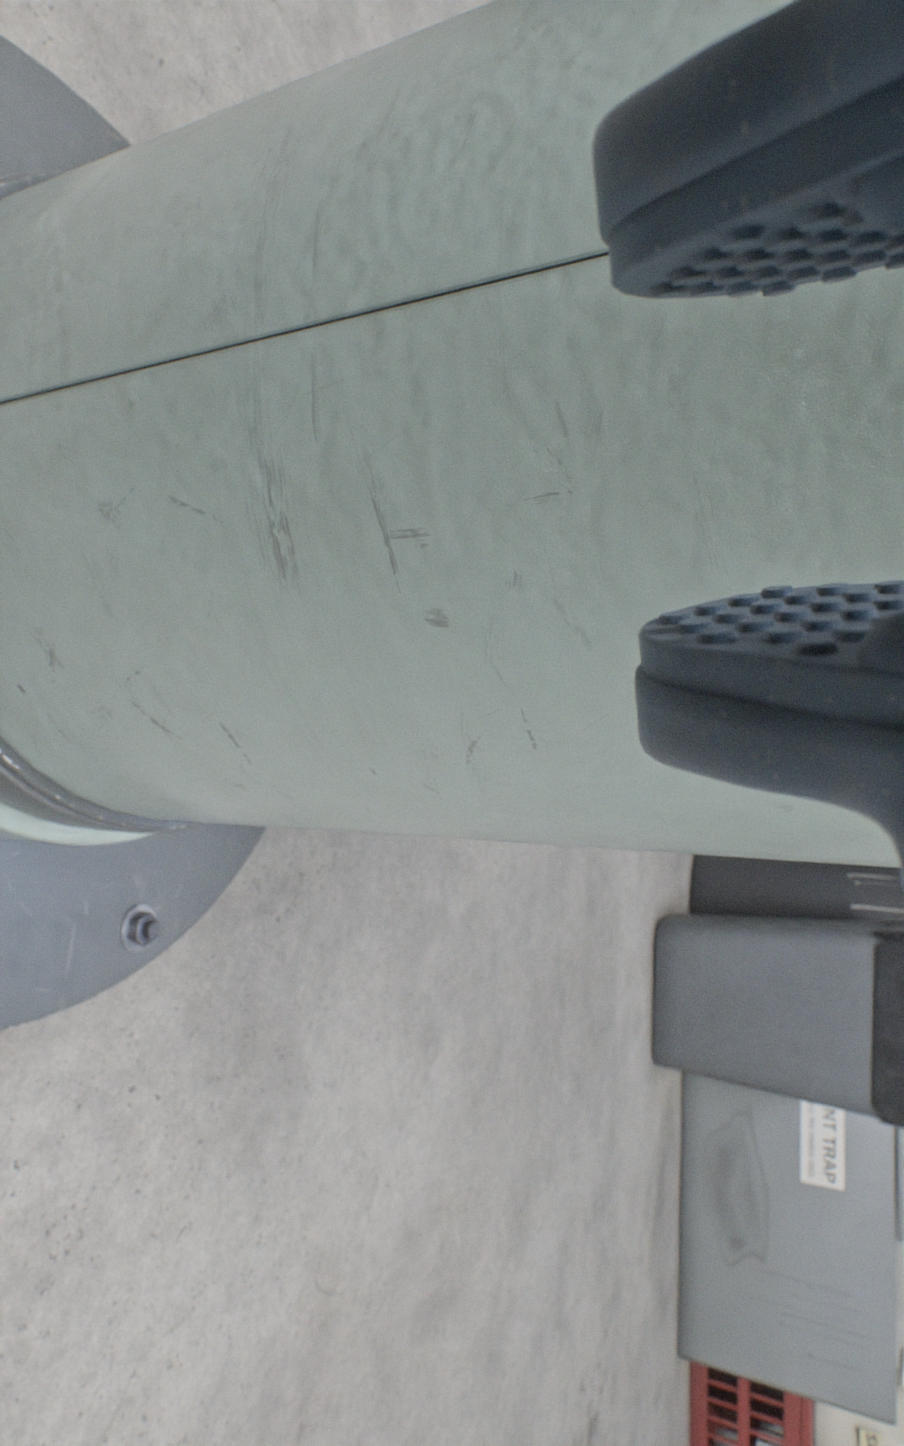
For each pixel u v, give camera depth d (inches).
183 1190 23.05
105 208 9.85
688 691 2.52
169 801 12.63
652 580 7.18
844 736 2.08
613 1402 59.02
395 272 7.61
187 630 9.53
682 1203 77.95
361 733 9.51
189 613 9.39
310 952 28.19
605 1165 57.62
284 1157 26.92
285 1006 27.00
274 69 26.72
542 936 47.25
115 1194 21.01
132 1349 21.46
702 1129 77.91
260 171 8.71
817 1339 72.15
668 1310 73.96
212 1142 24.05
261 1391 25.88
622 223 2.35
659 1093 71.42
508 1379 42.72
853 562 6.50
